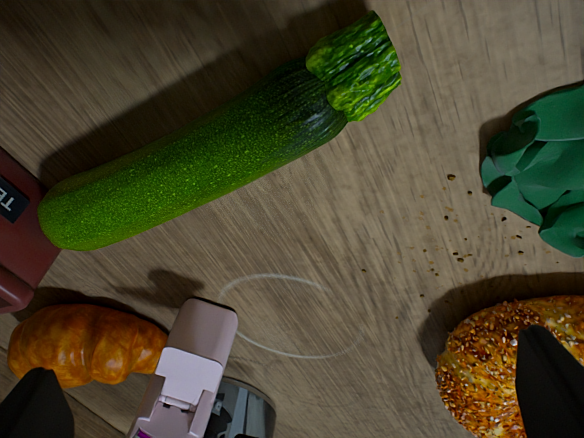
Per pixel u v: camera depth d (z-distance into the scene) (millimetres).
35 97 250
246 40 204
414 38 189
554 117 195
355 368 372
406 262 278
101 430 560
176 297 356
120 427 575
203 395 309
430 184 236
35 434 70
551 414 63
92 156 271
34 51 231
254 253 301
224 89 223
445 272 277
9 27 225
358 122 220
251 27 199
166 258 324
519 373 72
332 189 251
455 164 225
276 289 323
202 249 309
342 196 253
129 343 358
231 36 204
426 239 262
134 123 248
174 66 220
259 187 261
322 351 365
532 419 69
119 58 223
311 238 280
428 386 367
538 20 176
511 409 280
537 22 177
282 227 279
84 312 367
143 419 296
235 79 218
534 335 67
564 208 223
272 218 276
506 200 223
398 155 228
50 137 268
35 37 225
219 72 217
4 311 279
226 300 345
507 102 199
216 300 347
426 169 230
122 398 512
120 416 550
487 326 264
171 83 227
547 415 64
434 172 230
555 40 180
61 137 266
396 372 363
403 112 212
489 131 210
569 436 59
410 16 184
